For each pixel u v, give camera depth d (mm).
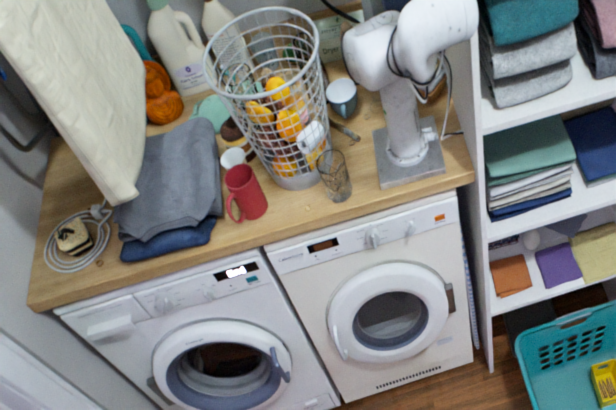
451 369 2270
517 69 1269
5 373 1272
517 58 1257
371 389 2190
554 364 2249
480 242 1672
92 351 1612
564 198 1666
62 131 1002
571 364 2220
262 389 1930
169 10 1512
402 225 1552
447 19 986
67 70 1013
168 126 1622
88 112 1064
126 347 1612
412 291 1733
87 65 1078
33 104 1589
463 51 1254
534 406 1879
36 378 1367
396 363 2092
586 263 1989
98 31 1158
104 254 1429
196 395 1846
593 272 1971
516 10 1204
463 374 2257
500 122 1332
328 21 1686
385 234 1560
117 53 1228
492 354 2141
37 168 1544
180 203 1413
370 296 1692
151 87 1535
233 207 1469
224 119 1584
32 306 1385
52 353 1439
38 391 1364
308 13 1692
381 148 1498
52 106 967
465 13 996
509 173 1520
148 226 1389
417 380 2259
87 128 1033
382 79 1150
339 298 1677
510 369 2252
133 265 1407
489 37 1252
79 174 1561
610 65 1341
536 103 1352
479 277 1892
